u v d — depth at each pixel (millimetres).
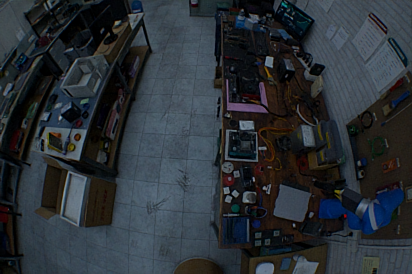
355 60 799
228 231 813
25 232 1254
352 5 669
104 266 1328
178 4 3530
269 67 1316
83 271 1238
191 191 1787
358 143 800
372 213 346
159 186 1794
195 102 2256
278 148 1022
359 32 694
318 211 851
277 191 911
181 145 2003
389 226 420
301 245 1158
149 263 1417
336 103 1060
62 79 1452
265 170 963
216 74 2332
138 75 2283
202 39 2844
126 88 1980
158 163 1903
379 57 578
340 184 919
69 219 1067
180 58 2610
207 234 1596
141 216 1642
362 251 553
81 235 1454
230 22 1566
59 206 1159
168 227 1611
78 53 1444
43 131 1176
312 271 807
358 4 608
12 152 1553
